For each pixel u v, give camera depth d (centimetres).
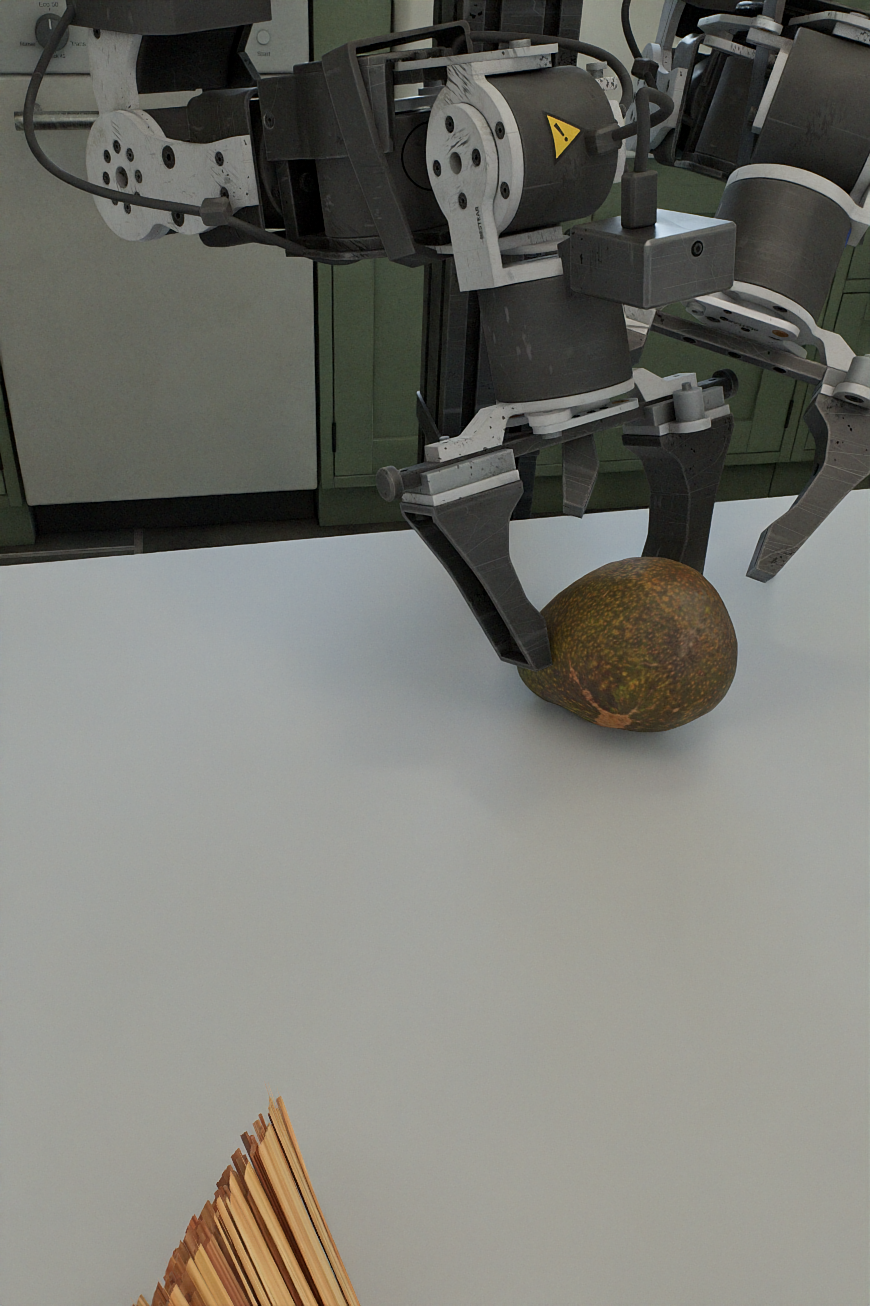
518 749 53.4
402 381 195.0
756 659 59.0
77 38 155.7
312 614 60.3
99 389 184.6
